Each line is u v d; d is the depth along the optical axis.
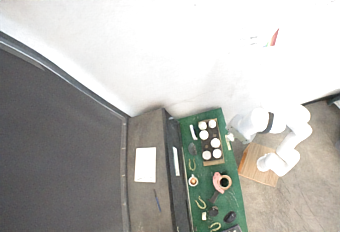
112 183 0.673
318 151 1.216
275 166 0.691
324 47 0.636
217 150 0.905
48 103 0.440
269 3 0.422
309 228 1.014
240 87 0.973
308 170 1.184
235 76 0.854
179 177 0.867
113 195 0.649
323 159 1.170
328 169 1.124
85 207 0.467
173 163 0.837
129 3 0.404
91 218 0.470
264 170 0.935
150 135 0.887
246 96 1.101
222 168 0.942
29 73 0.389
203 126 1.016
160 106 1.081
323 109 1.363
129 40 0.548
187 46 0.620
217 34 0.571
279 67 0.794
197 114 1.199
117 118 0.892
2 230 0.287
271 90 1.056
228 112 1.341
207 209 0.846
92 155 0.615
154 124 0.912
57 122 0.472
